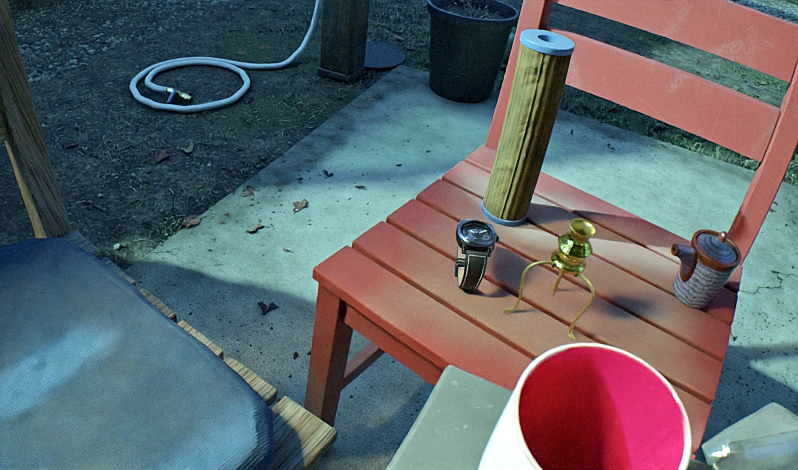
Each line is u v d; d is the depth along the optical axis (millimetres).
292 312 1064
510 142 594
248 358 959
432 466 244
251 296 1106
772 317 869
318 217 1346
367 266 583
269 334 1013
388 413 837
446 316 510
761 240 1112
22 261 514
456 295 535
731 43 521
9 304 458
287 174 1521
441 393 287
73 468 319
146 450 337
